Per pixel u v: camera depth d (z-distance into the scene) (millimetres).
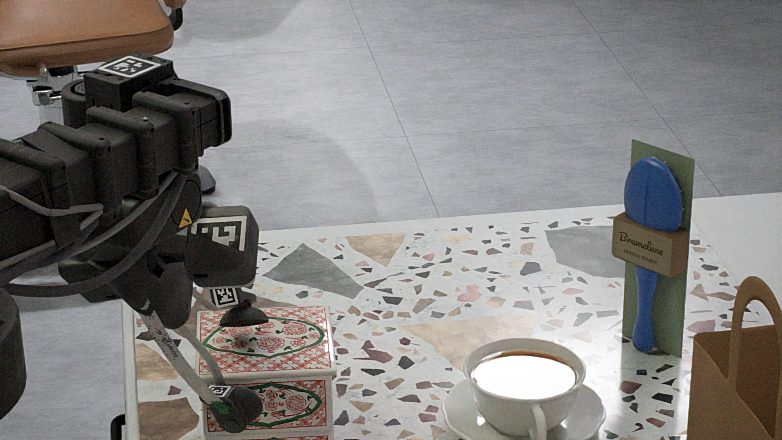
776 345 1291
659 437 1542
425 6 4903
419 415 1578
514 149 4006
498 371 1544
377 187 3829
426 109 4226
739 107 4216
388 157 3973
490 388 1518
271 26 4768
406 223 1937
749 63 4479
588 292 1783
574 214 1953
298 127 4135
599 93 4307
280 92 4335
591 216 1947
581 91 4320
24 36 3350
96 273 1272
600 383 1624
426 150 4006
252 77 4428
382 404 1595
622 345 1686
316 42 4652
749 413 1181
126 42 3390
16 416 3008
